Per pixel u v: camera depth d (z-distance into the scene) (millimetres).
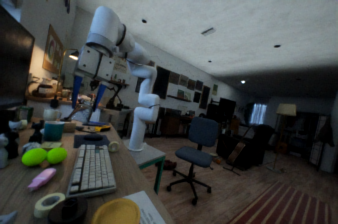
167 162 2108
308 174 3169
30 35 517
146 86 833
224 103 5191
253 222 1292
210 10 1983
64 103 1198
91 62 339
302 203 1816
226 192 1721
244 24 2131
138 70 778
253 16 1934
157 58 3753
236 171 2476
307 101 5722
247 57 3214
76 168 444
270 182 2295
